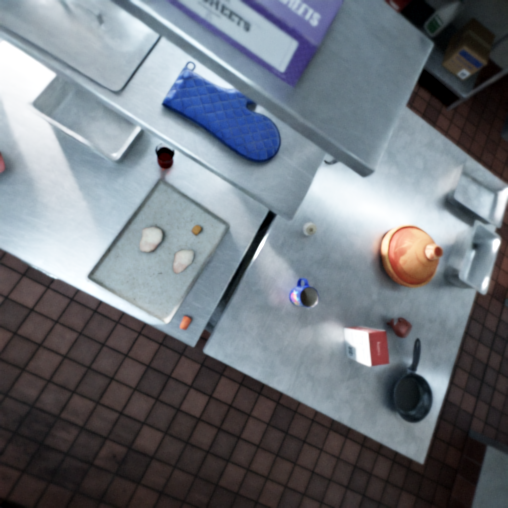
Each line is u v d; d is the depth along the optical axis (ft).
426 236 4.051
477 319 8.411
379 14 1.575
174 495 5.748
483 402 8.080
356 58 1.491
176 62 2.278
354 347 3.717
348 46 1.487
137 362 5.880
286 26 1.114
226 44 1.299
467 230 4.512
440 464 7.454
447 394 7.793
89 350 5.681
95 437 5.520
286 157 2.431
